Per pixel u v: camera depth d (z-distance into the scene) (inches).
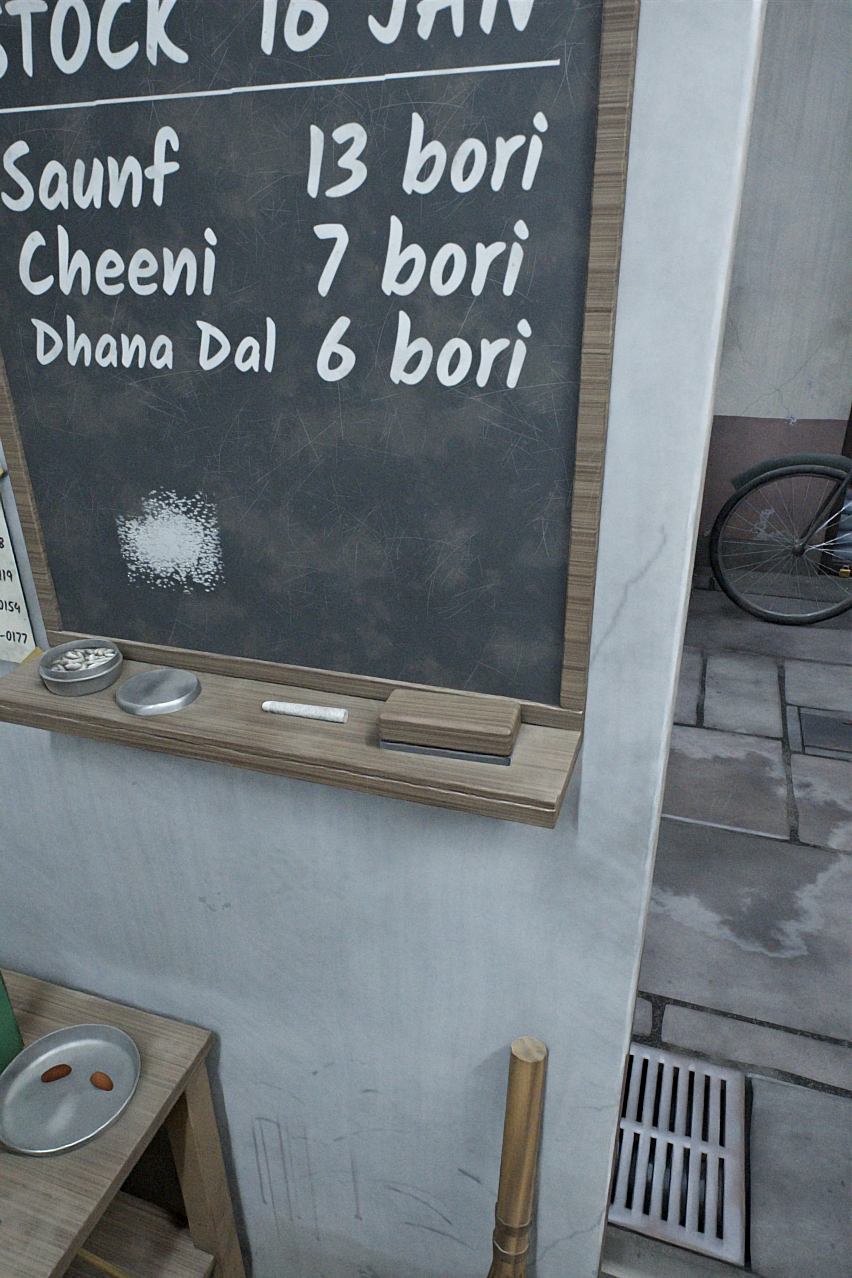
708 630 140.21
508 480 25.14
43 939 44.72
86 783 38.26
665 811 96.44
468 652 28.07
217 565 29.97
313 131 22.84
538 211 21.85
